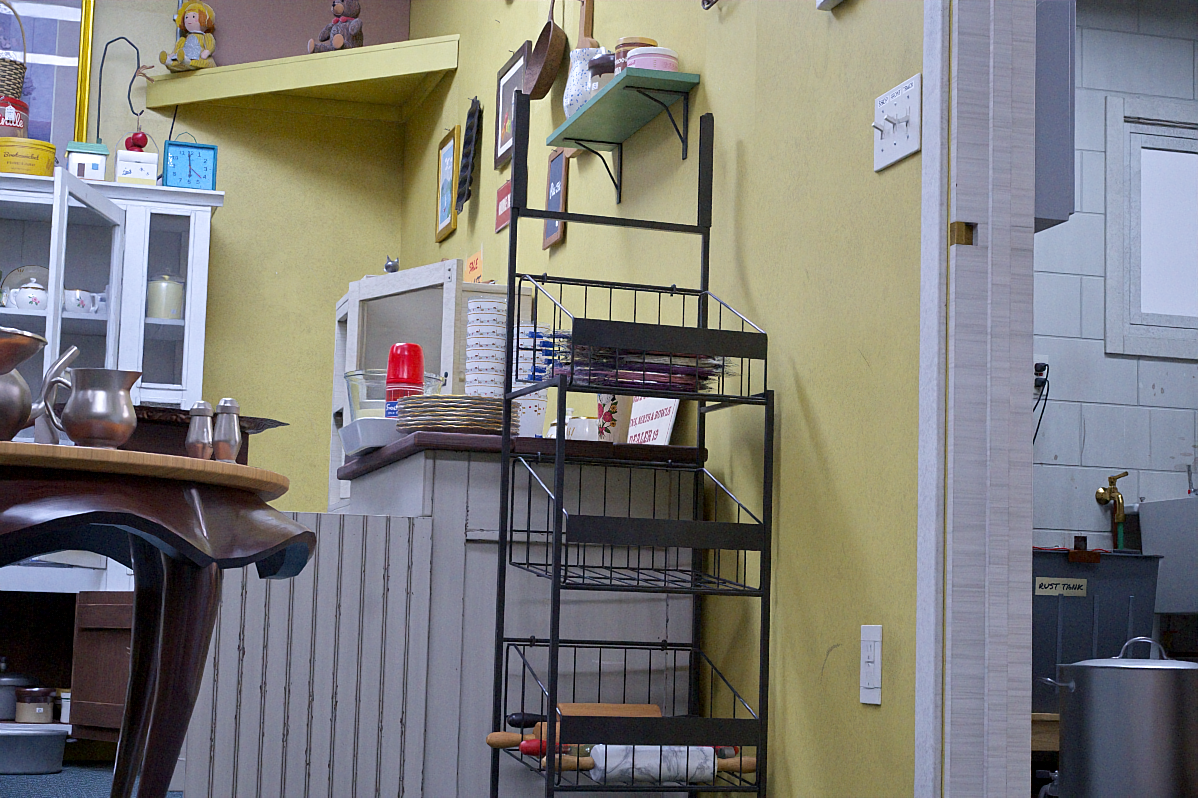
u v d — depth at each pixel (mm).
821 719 3300
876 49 3243
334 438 5563
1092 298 6711
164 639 2210
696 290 3838
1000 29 2967
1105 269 6725
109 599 6233
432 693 3695
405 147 7227
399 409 3895
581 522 3396
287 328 7073
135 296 6533
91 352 6867
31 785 5617
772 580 3545
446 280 4803
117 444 2277
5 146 6472
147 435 2460
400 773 3652
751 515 3545
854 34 3334
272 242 7089
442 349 4790
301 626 3637
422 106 6960
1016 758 2876
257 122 7116
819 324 3406
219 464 2243
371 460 4117
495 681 3638
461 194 6078
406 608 3684
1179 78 6878
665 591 3445
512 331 3709
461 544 3735
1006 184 2946
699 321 3827
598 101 4246
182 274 6942
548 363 3689
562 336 3526
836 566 3277
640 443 4167
